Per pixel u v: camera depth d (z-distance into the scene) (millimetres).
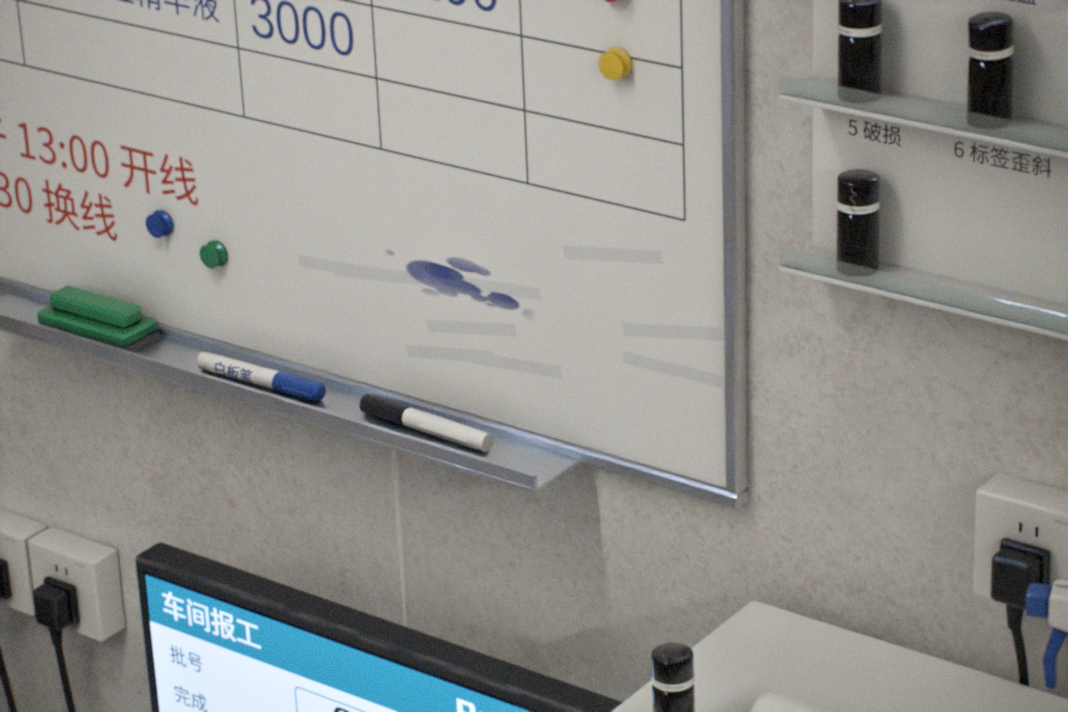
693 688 2036
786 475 2220
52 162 2572
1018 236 2011
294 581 2604
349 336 2431
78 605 2747
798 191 2114
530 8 2186
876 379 2135
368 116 2325
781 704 2049
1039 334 2036
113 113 2502
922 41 1999
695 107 2128
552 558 2401
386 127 2318
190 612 2479
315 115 2360
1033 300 2016
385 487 2488
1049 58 1945
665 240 2191
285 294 2458
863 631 2231
